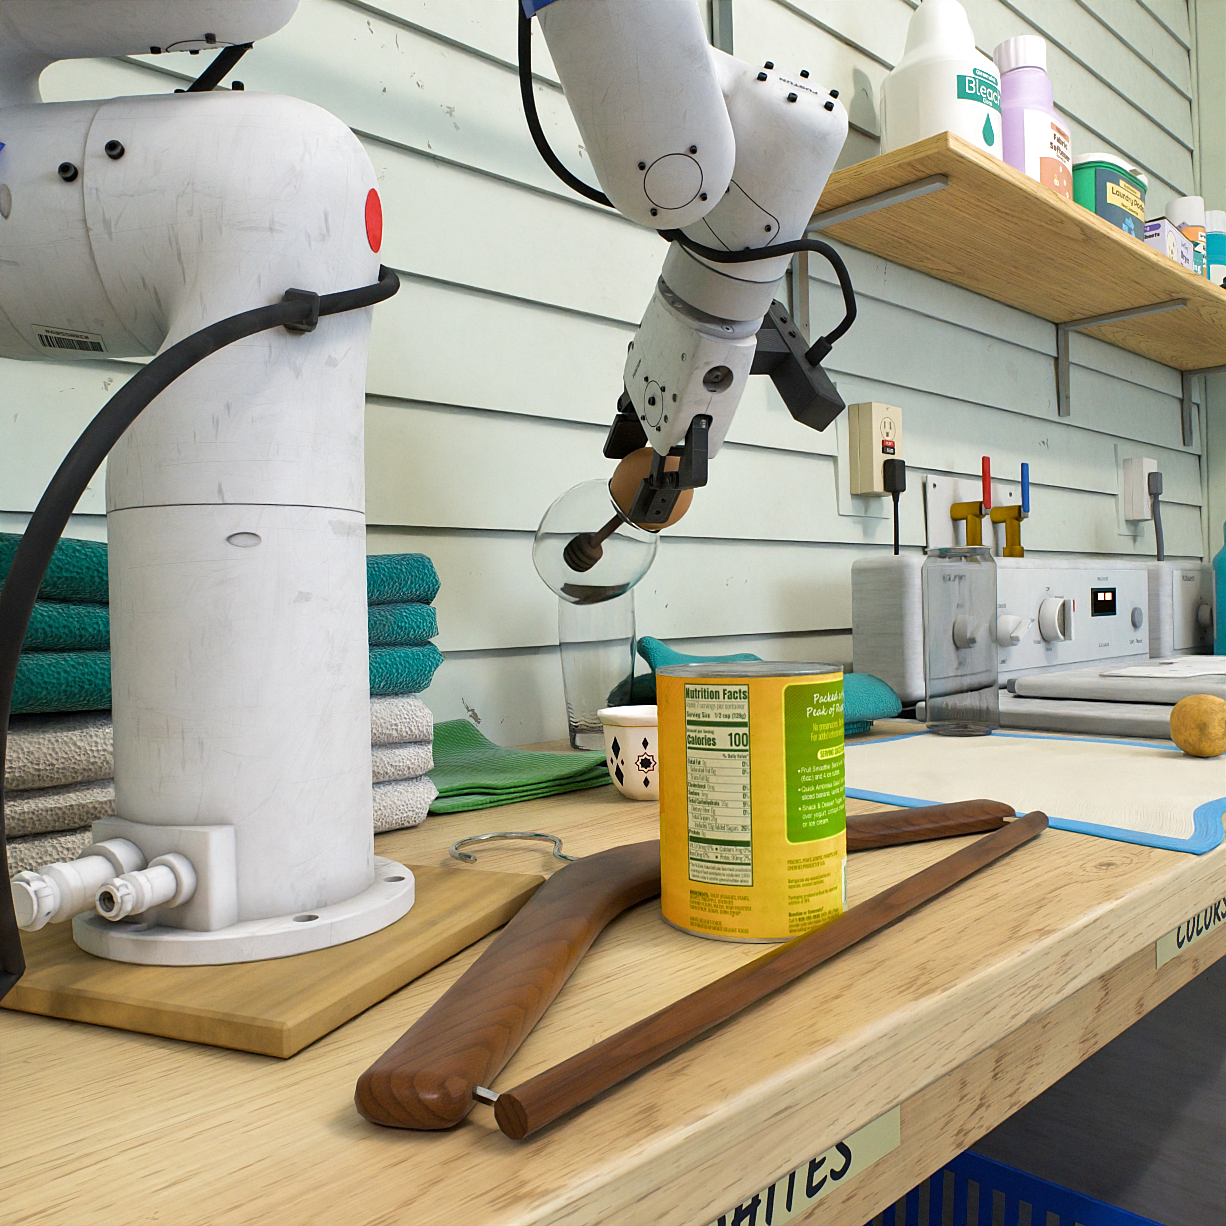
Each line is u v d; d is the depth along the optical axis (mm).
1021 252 1405
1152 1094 964
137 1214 225
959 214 1260
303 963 351
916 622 1143
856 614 1188
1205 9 2242
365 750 407
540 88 1024
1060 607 1327
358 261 394
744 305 664
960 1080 429
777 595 1263
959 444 1563
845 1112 304
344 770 391
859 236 1331
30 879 332
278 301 367
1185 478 2214
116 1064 301
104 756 492
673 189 551
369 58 892
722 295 657
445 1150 249
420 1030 287
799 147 590
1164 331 1849
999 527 1626
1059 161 1403
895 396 1451
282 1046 299
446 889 439
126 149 363
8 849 469
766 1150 280
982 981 360
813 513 1312
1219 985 921
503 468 986
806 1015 326
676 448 746
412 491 915
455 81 953
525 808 671
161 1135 259
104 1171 242
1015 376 1690
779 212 619
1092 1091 1005
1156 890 469
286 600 373
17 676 463
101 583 491
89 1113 271
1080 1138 1014
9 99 390
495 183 986
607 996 346
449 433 947
